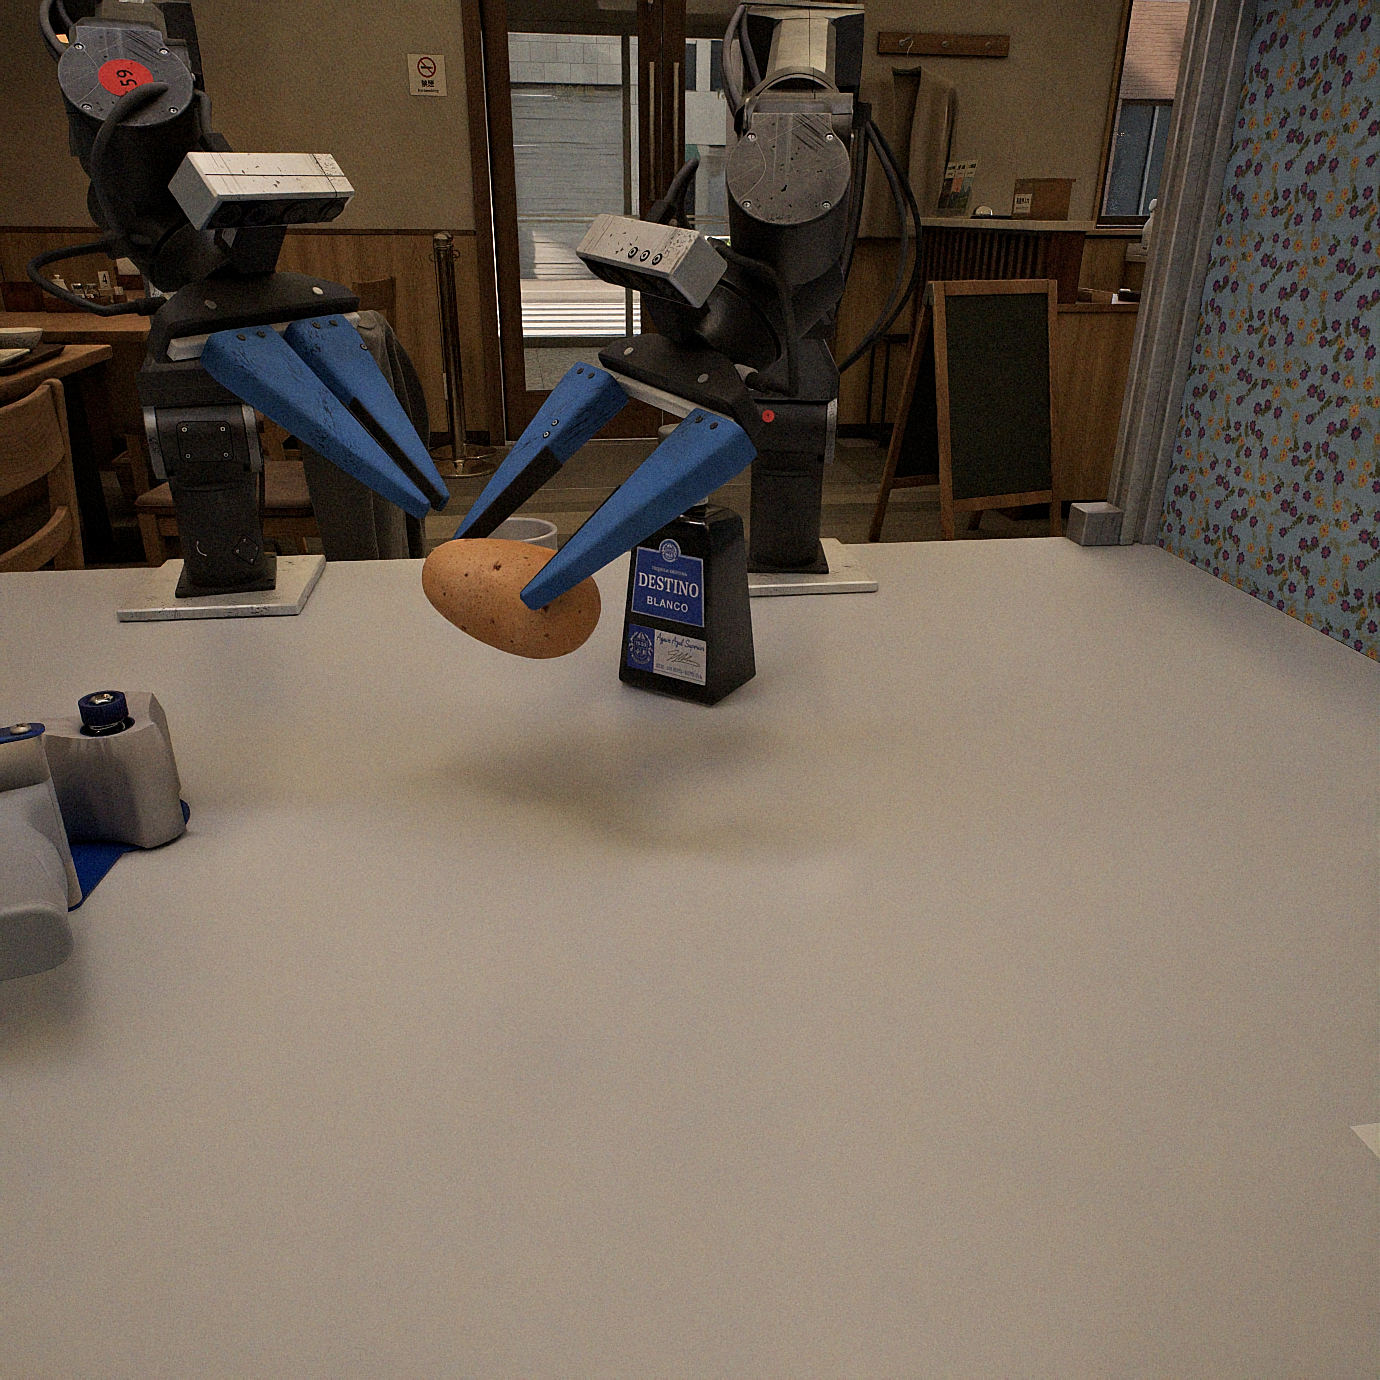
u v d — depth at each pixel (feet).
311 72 14.775
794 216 1.638
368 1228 1.176
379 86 14.959
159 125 1.676
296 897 1.737
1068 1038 1.455
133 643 2.735
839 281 1.876
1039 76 16.179
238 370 1.775
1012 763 2.179
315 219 1.873
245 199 1.695
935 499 14.158
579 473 15.380
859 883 1.786
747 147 1.673
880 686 2.527
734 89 2.124
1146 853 1.877
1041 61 16.102
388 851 1.863
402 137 15.245
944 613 2.989
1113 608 3.038
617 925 1.676
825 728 2.319
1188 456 3.423
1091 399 12.743
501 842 1.892
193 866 1.816
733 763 2.169
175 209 1.833
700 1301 1.101
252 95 14.779
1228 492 3.236
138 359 15.866
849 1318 1.085
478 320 16.353
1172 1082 1.383
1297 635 2.855
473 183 15.574
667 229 1.671
